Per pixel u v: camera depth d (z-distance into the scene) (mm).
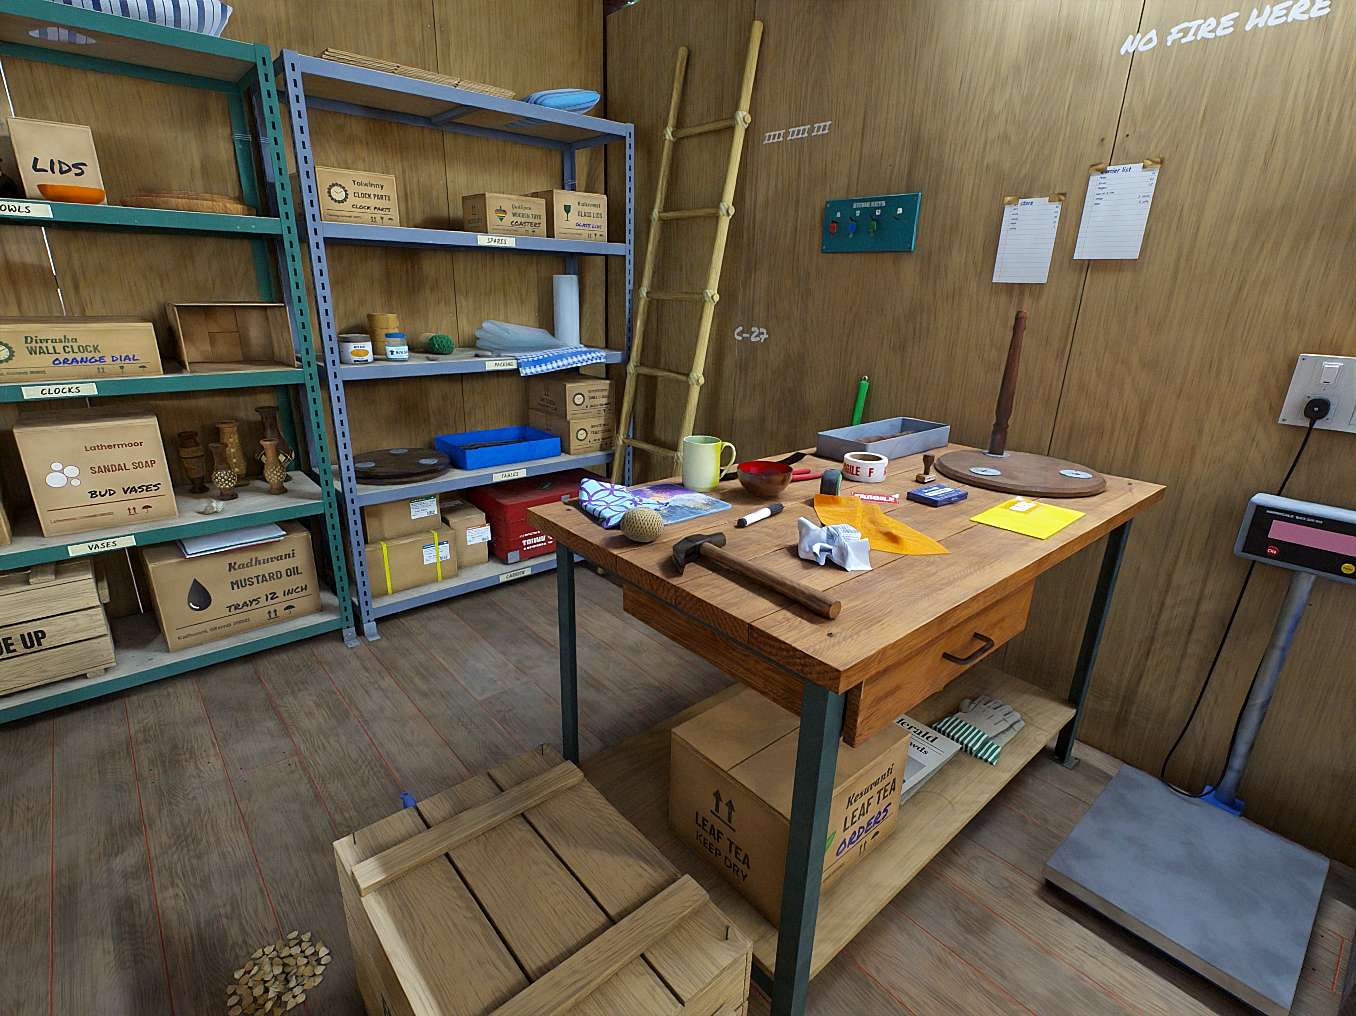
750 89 2305
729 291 2632
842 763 1207
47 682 1873
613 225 3091
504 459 2662
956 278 1956
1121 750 1866
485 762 1791
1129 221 1616
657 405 3104
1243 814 1677
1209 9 1439
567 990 856
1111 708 1864
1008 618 1175
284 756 1792
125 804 1616
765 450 2652
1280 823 1624
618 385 3302
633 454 3319
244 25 2099
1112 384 1711
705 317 2450
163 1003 1181
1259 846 1490
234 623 2175
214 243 2192
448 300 2736
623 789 1464
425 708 2008
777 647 864
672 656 2327
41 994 1190
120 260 2053
